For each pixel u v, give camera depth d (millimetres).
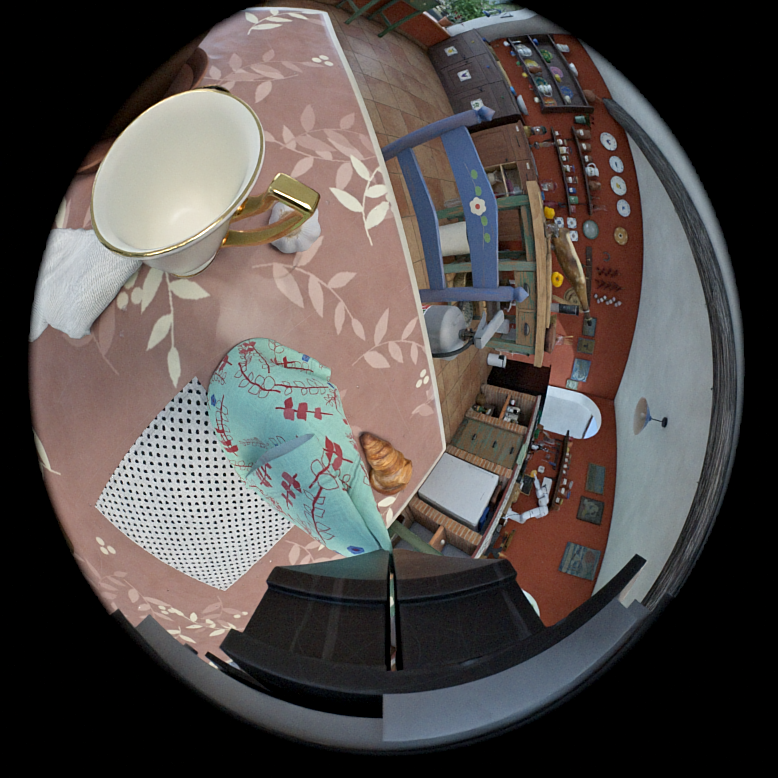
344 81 138
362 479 127
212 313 141
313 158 166
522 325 1315
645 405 896
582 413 2824
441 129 246
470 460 2086
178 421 125
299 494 105
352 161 197
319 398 155
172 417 121
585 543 1138
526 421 2604
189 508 127
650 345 1126
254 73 64
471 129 1651
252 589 176
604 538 1021
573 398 2861
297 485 104
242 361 146
